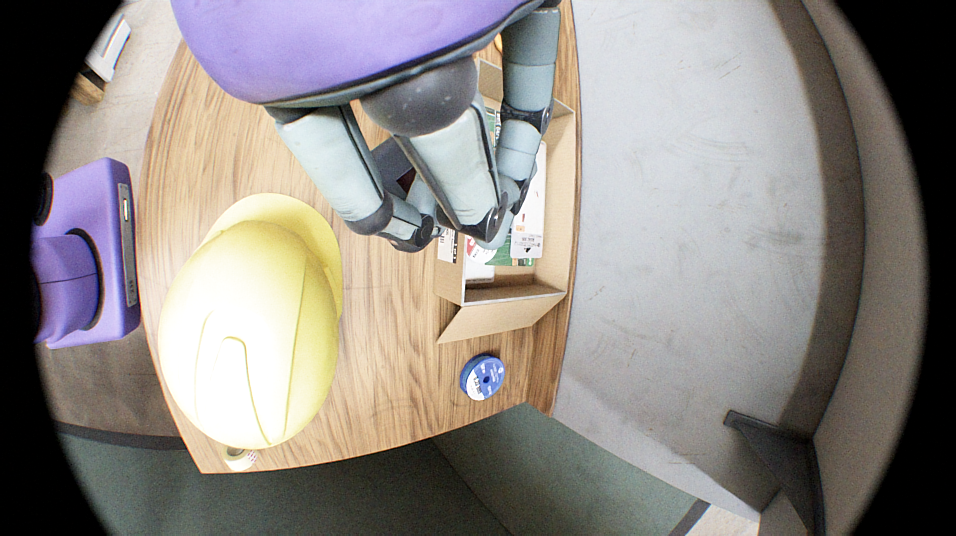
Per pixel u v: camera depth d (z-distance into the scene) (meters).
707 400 0.258
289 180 0.251
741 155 0.207
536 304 0.423
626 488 0.354
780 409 0.162
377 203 0.077
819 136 0.101
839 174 0.089
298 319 0.171
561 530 0.468
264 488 0.593
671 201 0.307
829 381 0.106
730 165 0.224
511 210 0.105
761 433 0.169
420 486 0.832
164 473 0.350
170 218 0.161
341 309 0.300
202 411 0.107
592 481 0.420
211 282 0.118
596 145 0.402
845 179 0.083
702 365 0.271
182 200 0.169
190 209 0.178
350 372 0.333
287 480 0.680
